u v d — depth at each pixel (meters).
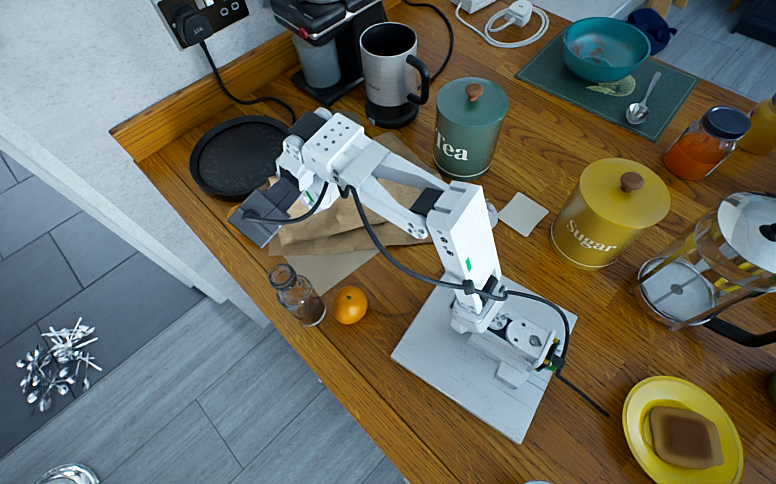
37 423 1.322
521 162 0.656
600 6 1.970
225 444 1.267
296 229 0.568
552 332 0.414
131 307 1.524
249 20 0.695
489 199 0.561
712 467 0.409
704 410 0.435
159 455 1.259
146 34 0.592
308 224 0.573
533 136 0.684
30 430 1.312
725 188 0.613
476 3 0.862
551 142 0.676
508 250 0.573
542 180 0.635
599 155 0.657
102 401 1.350
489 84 0.565
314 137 0.329
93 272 1.609
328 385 0.487
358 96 0.755
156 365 1.406
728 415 0.428
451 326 0.502
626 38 0.740
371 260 0.573
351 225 0.580
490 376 0.469
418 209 0.318
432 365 0.479
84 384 1.370
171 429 1.296
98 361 1.421
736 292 0.391
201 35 0.618
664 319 0.489
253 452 1.253
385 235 0.583
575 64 0.699
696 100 0.713
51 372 1.408
